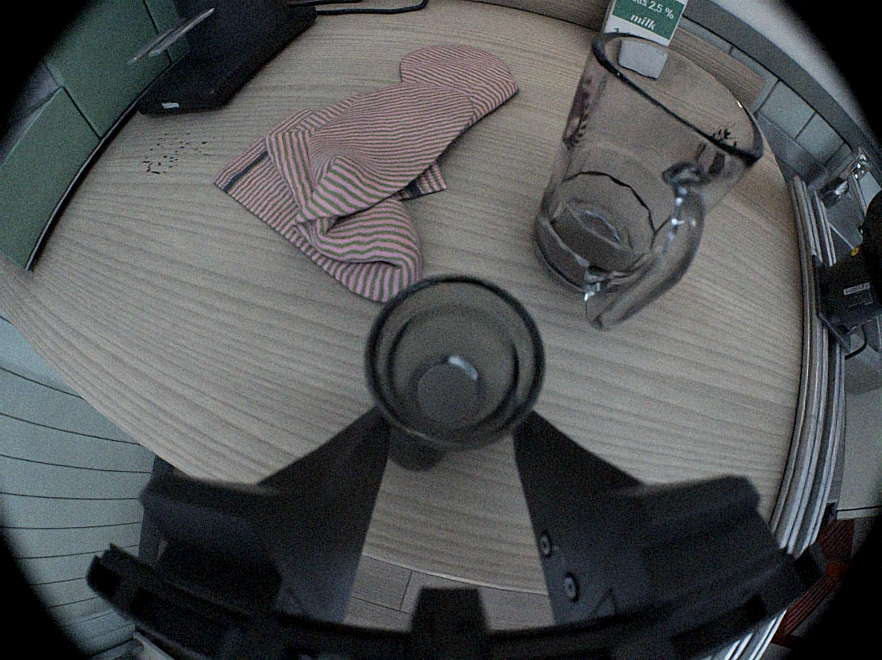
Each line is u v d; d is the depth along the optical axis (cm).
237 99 26.1
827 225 21.5
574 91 26.5
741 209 23.0
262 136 23.8
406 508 15.8
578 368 18.1
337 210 17.9
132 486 75.0
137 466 77.7
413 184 21.4
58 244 21.1
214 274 19.7
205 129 24.7
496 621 83.8
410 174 20.2
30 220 17.6
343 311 19.0
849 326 15.1
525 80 26.7
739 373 18.1
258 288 19.4
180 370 17.6
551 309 19.2
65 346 17.7
